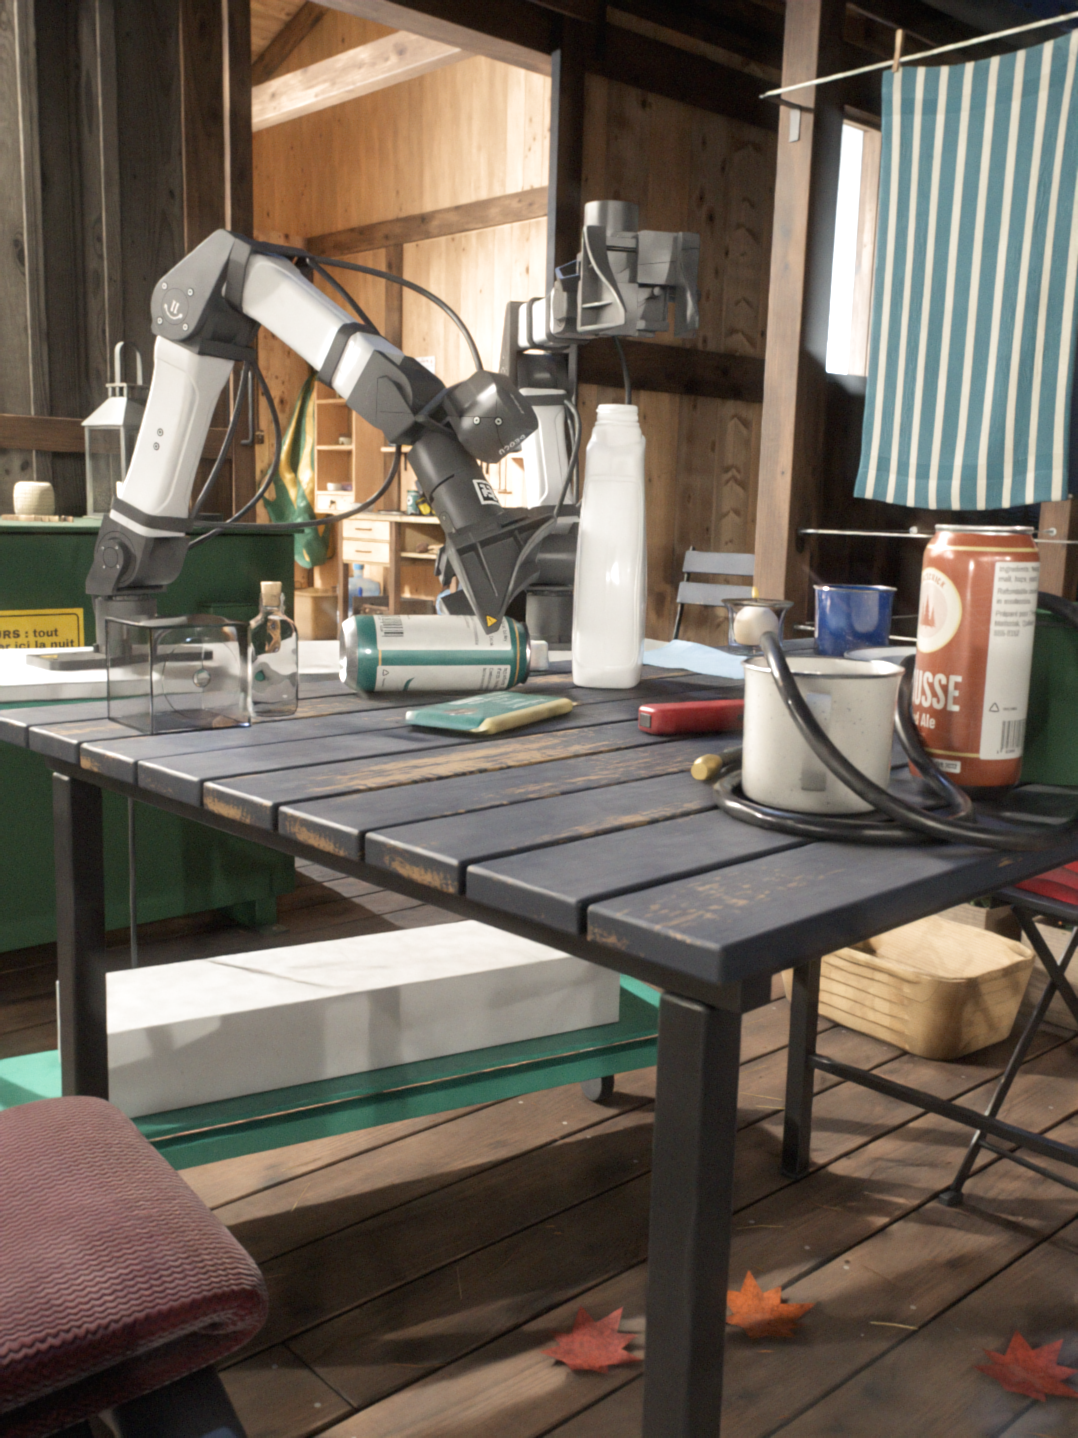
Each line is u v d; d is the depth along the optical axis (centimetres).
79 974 102.7
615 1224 168.3
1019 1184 181.5
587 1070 167.2
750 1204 174.9
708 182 422.8
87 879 102.1
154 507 138.1
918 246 257.1
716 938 53.3
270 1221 166.8
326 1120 150.4
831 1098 205.8
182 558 144.4
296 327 127.3
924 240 256.1
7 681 128.8
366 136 793.2
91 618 239.9
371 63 519.4
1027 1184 181.6
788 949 55.4
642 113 399.8
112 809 247.7
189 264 129.4
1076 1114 204.8
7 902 236.9
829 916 57.3
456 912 69.5
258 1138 146.7
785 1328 147.5
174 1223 75.0
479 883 62.1
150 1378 68.8
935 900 63.7
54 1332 66.1
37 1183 78.5
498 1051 164.9
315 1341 143.7
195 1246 72.9
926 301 256.8
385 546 745.1
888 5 399.2
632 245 135.4
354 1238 163.5
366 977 160.4
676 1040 59.2
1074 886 159.4
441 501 121.3
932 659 79.7
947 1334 148.3
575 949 63.5
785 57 287.7
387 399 121.8
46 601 234.0
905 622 538.2
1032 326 241.8
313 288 128.7
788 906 57.8
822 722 70.6
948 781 77.3
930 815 67.5
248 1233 164.0
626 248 135.9
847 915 58.3
